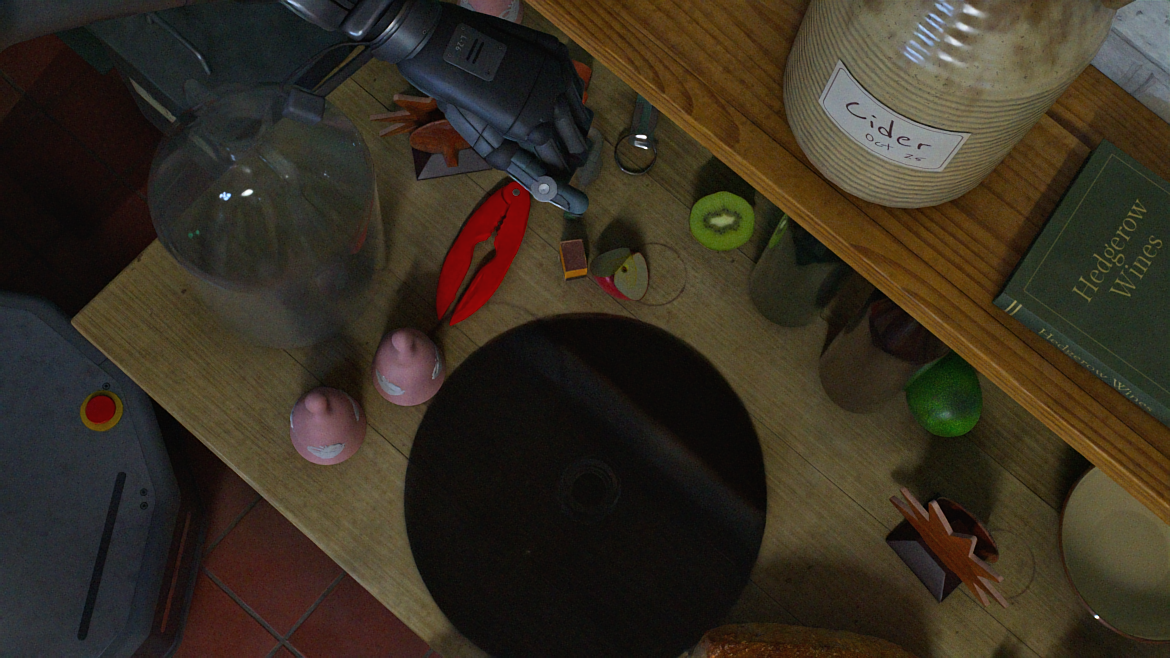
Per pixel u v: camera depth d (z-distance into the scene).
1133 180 0.986
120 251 2.084
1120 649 1.286
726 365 1.327
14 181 2.112
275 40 1.886
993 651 1.272
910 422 1.330
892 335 1.355
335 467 1.257
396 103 1.277
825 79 0.891
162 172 2.129
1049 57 0.798
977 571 1.220
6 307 1.784
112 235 2.090
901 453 1.320
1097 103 1.027
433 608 1.229
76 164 2.117
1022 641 1.278
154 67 1.855
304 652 1.939
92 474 1.732
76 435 1.744
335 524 1.241
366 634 1.955
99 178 2.129
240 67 1.869
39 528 1.705
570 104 1.163
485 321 1.314
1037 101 0.828
